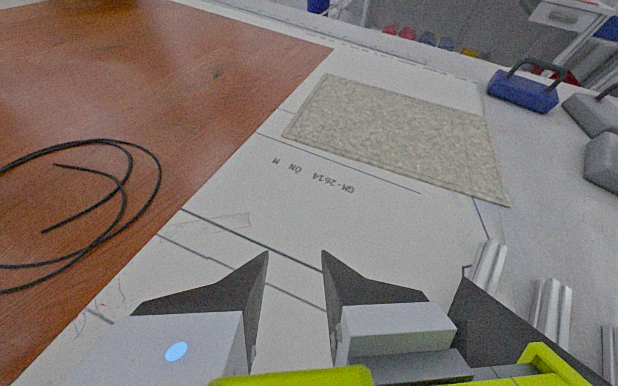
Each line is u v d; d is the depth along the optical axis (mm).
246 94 381
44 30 430
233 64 437
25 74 343
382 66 514
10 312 170
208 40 487
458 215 278
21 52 377
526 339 178
